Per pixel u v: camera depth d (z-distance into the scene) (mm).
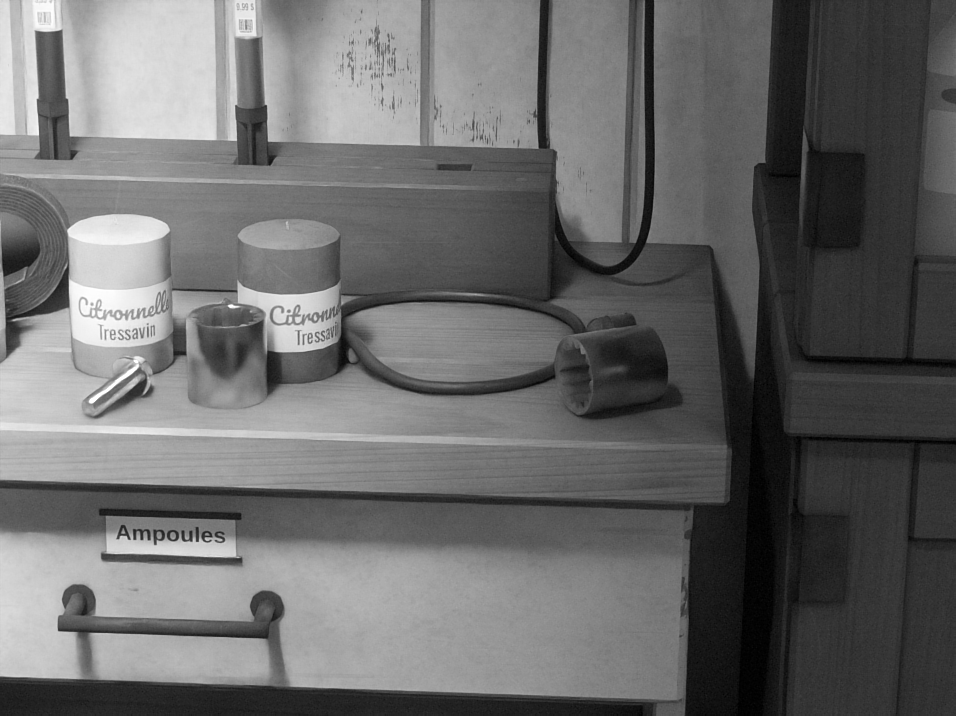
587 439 1525
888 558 1496
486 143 1881
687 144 1874
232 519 1577
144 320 1601
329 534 1578
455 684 1606
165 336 1616
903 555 1496
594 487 1528
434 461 1528
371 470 1532
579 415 1561
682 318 1729
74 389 1590
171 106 1884
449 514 1570
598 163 1881
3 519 1586
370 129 1882
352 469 1532
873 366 1465
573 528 1569
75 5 1864
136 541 1585
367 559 1582
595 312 1738
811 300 1453
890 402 1454
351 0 1853
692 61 1854
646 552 1572
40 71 1770
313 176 1751
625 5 1844
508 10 1849
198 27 1864
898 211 1434
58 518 1584
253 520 1578
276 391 1591
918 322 1454
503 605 1588
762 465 1776
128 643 1608
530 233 1742
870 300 1451
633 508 1563
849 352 1461
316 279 1588
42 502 1581
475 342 1679
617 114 1869
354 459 1530
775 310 1569
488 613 1590
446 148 1821
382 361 1644
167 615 1601
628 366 1545
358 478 1534
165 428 1533
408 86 1870
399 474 1532
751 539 1880
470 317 1725
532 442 1523
